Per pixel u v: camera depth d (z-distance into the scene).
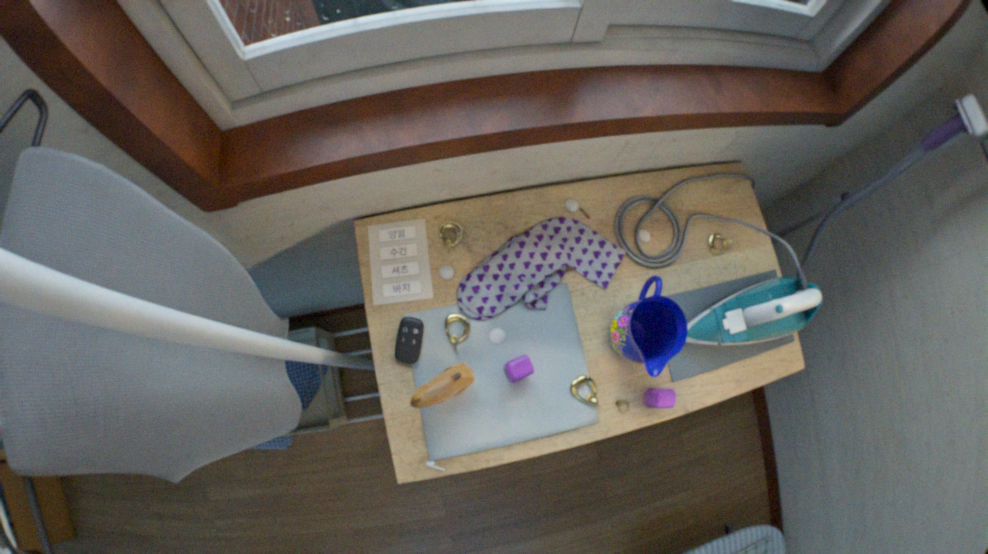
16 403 0.165
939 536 0.506
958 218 0.543
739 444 1.430
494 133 0.551
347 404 1.406
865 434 0.900
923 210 0.652
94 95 0.274
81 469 0.214
